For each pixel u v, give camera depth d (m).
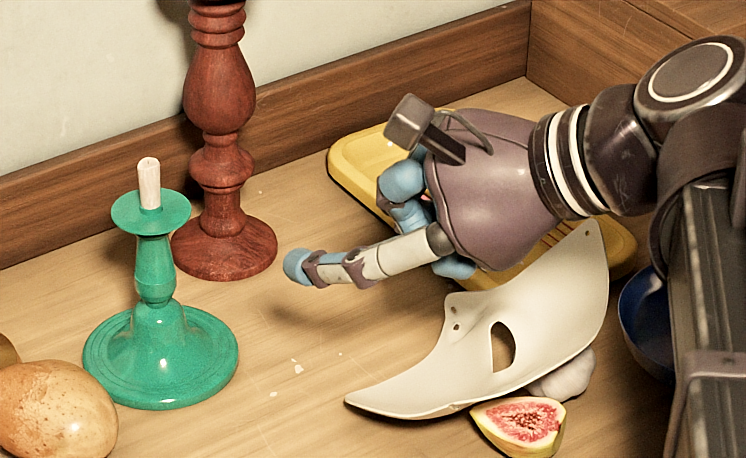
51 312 1.139
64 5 1.117
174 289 1.061
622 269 1.167
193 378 1.072
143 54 1.179
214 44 1.086
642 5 1.261
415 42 1.316
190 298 1.155
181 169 1.231
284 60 1.263
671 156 0.796
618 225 1.200
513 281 1.081
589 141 0.859
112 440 0.997
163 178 1.225
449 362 1.088
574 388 1.050
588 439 1.047
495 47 1.373
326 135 1.305
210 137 1.137
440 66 1.345
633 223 1.241
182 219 1.024
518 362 1.051
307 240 1.214
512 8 1.366
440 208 0.902
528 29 1.387
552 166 0.877
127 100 1.190
